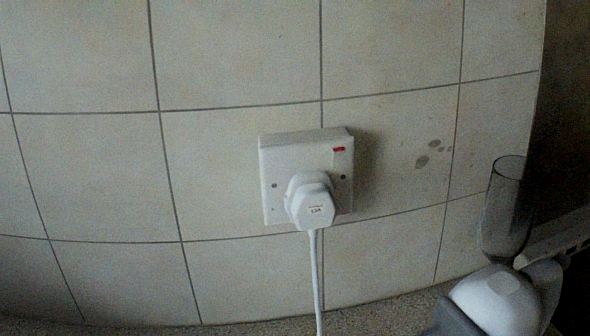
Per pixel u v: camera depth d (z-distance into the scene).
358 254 0.399
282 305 0.387
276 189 0.331
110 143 0.324
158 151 0.335
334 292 0.400
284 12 0.346
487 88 0.407
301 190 0.313
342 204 0.348
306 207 0.310
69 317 0.330
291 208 0.318
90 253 0.330
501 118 0.417
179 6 0.325
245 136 0.352
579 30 0.427
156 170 0.337
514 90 0.417
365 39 0.367
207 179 0.349
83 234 0.326
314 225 0.314
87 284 0.332
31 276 0.316
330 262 0.392
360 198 0.388
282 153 0.328
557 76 0.426
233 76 0.343
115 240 0.335
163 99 0.331
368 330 0.365
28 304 0.317
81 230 0.325
